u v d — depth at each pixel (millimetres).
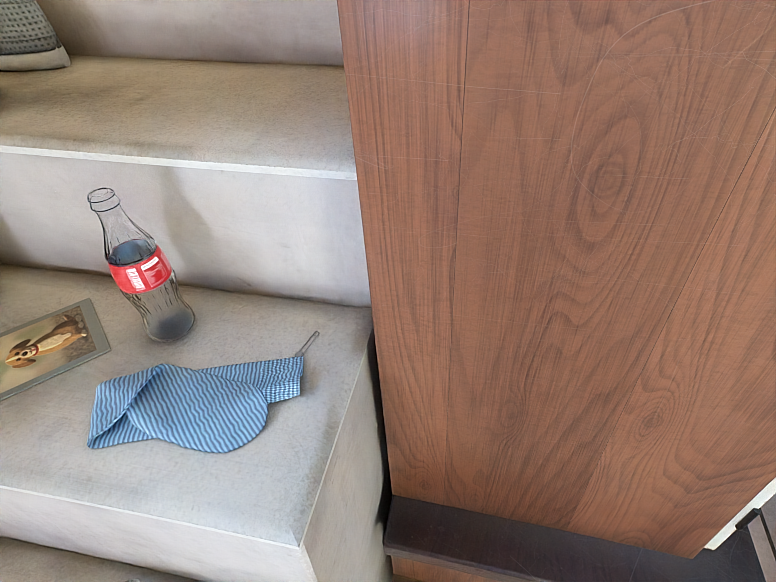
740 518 572
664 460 516
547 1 262
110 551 521
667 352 412
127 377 478
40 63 660
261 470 417
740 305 365
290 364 495
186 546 448
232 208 510
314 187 468
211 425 446
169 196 518
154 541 459
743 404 434
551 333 427
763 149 289
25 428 462
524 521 686
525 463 583
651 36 263
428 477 663
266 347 519
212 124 520
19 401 486
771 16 248
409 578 836
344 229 496
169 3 645
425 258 400
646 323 396
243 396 459
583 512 631
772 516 1532
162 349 525
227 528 392
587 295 390
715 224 326
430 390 525
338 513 491
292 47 647
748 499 529
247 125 515
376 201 372
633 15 258
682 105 282
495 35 278
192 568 498
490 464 603
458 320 442
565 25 267
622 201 329
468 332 450
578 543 666
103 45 706
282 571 437
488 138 319
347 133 489
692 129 290
